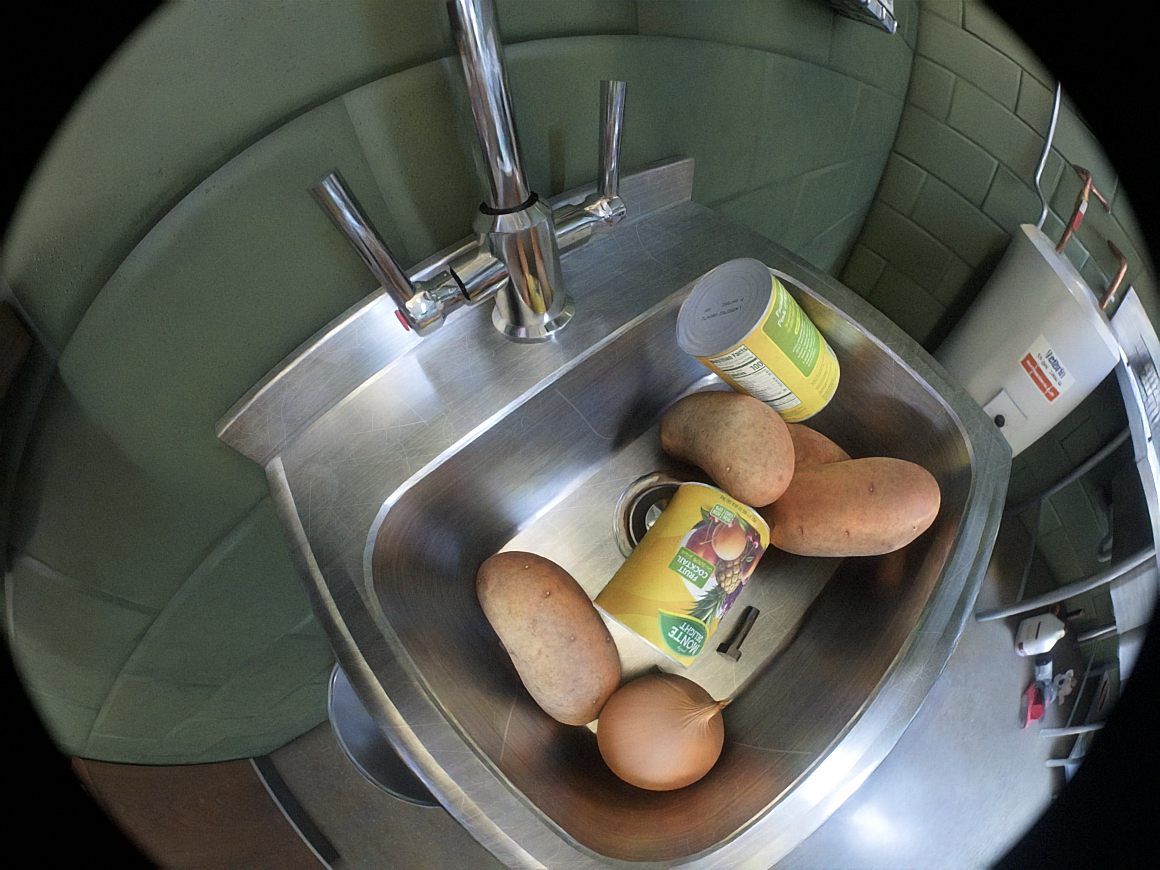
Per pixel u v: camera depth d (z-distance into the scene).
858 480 0.172
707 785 0.137
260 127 0.082
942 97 0.317
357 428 0.202
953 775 0.373
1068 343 0.248
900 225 0.785
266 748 0.604
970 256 0.612
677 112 0.221
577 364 0.212
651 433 0.321
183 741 0.269
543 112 0.170
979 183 0.421
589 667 0.182
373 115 0.116
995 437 0.156
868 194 0.734
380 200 0.159
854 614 0.182
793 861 0.415
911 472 0.159
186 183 0.072
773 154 0.338
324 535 0.171
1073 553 0.453
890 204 0.765
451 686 0.149
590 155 0.217
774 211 0.448
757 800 0.101
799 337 0.193
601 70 0.161
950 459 0.177
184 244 0.091
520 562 0.211
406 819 0.601
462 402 0.203
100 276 0.056
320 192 0.094
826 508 0.179
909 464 0.166
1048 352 0.316
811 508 0.185
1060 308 0.243
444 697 0.137
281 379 0.171
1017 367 0.424
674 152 0.257
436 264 0.196
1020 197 0.308
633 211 0.265
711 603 0.190
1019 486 0.751
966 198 0.500
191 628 0.216
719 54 0.183
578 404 0.239
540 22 0.114
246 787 0.444
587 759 0.179
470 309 0.238
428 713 0.127
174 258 0.090
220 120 0.063
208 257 0.106
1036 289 0.301
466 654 0.190
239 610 0.265
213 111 0.057
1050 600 0.339
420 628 0.172
